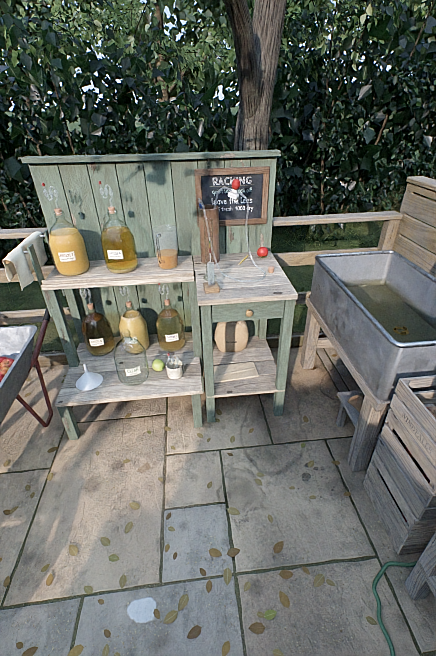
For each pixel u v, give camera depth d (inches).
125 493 67.13
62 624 50.79
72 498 66.54
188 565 56.59
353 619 50.61
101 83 126.46
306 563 56.72
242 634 49.54
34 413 76.10
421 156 167.11
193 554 57.95
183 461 72.80
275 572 55.62
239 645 48.43
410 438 51.16
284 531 60.77
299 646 48.27
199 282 68.99
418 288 75.10
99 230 76.17
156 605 52.35
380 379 56.85
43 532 61.46
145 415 83.92
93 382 74.84
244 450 74.82
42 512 64.43
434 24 158.42
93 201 72.82
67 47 123.10
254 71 73.80
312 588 53.77
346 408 71.12
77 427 77.68
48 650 48.50
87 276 72.22
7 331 73.72
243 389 78.12
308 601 52.41
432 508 49.44
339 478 68.99
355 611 51.38
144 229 77.07
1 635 50.01
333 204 168.84
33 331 72.26
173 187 73.00
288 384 92.05
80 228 75.52
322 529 60.93
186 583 54.56
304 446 75.18
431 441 46.61
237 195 67.01
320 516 62.81
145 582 54.79
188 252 81.09
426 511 49.63
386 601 52.38
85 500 66.13
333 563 56.64
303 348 95.16
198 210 71.70
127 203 73.72
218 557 57.50
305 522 61.97
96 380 75.42
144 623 50.65
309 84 158.68
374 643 48.48
